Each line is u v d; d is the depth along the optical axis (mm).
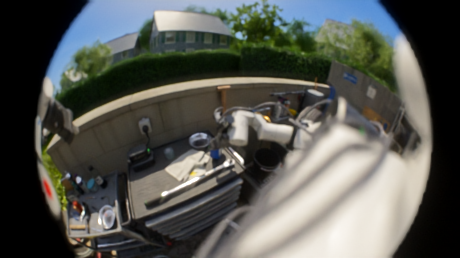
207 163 679
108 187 474
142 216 364
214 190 588
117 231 279
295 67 4848
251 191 1232
